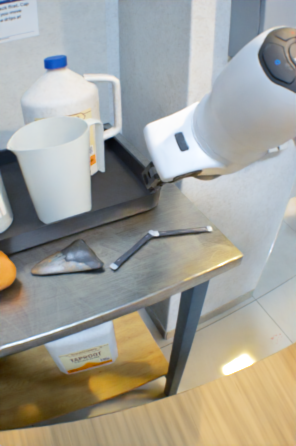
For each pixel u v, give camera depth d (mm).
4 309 438
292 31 180
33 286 476
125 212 593
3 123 801
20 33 663
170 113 712
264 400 428
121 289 476
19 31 658
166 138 311
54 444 372
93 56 802
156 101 754
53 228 535
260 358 1218
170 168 310
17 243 517
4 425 808
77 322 429
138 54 752
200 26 527
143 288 478
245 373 472
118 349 1081
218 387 455
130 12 705
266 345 1266
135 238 563
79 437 386
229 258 524
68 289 474
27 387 937
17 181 706
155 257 528
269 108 199
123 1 715
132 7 686
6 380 948
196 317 673
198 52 565
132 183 691
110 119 990
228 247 544
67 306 449
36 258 524
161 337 1328
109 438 388
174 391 1053
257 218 1048
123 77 887
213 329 1352
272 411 409
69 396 925
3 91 744
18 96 775
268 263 1655
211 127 277
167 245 550
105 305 453
